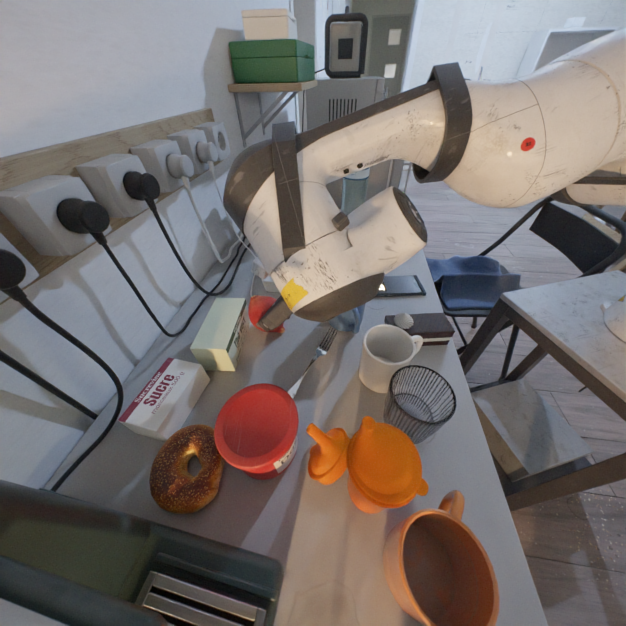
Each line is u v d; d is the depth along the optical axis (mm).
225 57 717
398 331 411
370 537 294
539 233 1003
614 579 742
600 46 198
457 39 2809
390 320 491
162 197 498
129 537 237
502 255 2026
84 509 196
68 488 334
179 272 595
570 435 802
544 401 885
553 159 203
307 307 224
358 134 223
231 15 730
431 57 2932
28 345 318
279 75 731
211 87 662
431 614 248
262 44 693
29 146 303
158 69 485
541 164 205
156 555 261
